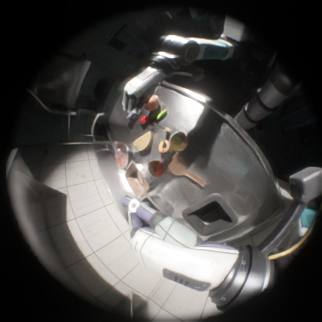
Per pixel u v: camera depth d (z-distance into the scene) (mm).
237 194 216
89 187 354
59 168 235
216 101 815
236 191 218
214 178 261
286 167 334
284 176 359
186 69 871
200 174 287
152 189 422
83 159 421
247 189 194
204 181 267
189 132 287
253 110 196
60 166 246
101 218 293
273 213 108
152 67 101
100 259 126
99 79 971
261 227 132
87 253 108
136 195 409
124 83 454
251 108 202
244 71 371
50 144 176
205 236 291
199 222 339
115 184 488
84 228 189
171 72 112
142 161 432
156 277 164
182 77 958
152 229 62
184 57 76
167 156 349
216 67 484
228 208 228
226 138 222
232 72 502
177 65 98
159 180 389
